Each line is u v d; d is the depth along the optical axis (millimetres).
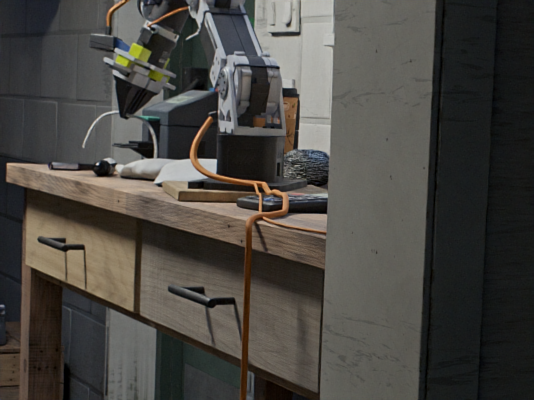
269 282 1889
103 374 4369
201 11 2380
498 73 1461
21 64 5130
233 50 2311
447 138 1432
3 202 5353
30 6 5029
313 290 1778
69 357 4664
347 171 1575
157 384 4403
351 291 1569
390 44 1492
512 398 1507
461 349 1463
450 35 1422
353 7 1561
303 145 3181
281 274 1857
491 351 1490
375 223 1522
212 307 1955
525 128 1482
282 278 1855
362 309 1547
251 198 2074
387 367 1501
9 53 5270
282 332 1856
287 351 1843
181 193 2140
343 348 1586
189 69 4190
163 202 2160
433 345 1448
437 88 1423
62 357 4569
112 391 4369
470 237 1455
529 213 1494
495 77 1460
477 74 1440
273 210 2012
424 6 1433
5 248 5331
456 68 1429
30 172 2773
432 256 1440
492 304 1485
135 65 2585
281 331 1858
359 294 1553
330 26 3066
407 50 1462
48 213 2747
